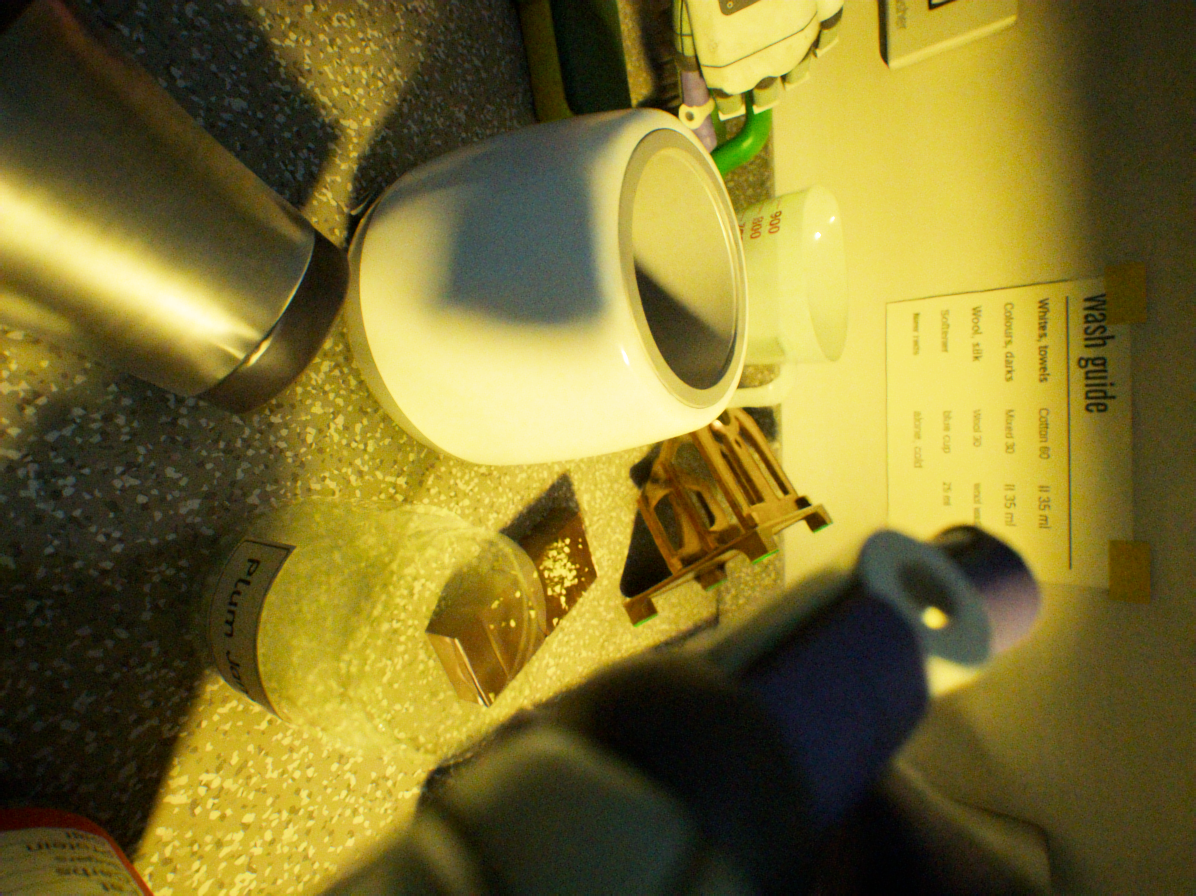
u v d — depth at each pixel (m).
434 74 0.276
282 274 0.149
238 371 0.152
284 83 0.217
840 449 0.477
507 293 0.168
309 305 0.157
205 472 0.192
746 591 0.505
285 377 0.159
